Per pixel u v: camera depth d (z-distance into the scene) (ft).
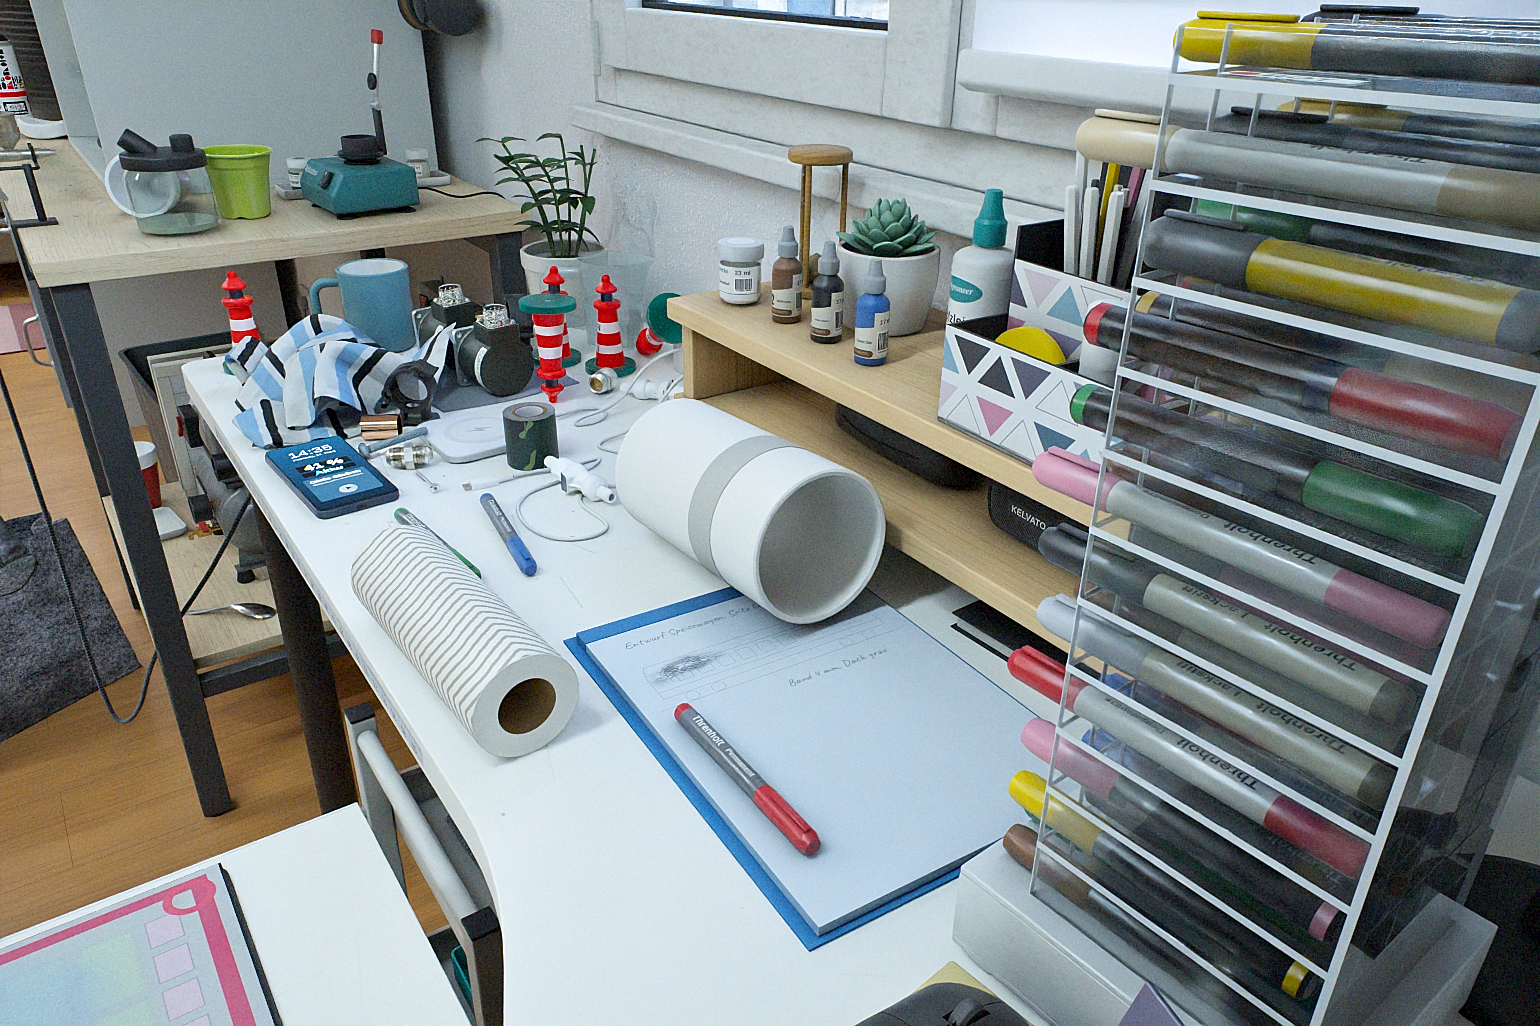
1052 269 2.224
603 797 2.046
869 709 2.248
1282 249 1.088
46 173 5.736
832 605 2.525
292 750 6.004
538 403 3.370
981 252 2.422
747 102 3.754
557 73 4.846
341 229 4.755
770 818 1.933
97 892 5.109
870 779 2.057
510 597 2.673
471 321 4.012
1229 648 1.266
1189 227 1.159
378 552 2.445
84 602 6.321
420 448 3.303
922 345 2.838
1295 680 1.210
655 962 1.716
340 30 5.442
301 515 3.045
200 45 5.141
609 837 1.954
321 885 2.010
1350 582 1.135
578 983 1.680
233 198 4.824
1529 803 2.072
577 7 4.546
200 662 5.314
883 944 1.752
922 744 2.150
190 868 2.048
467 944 2.300
